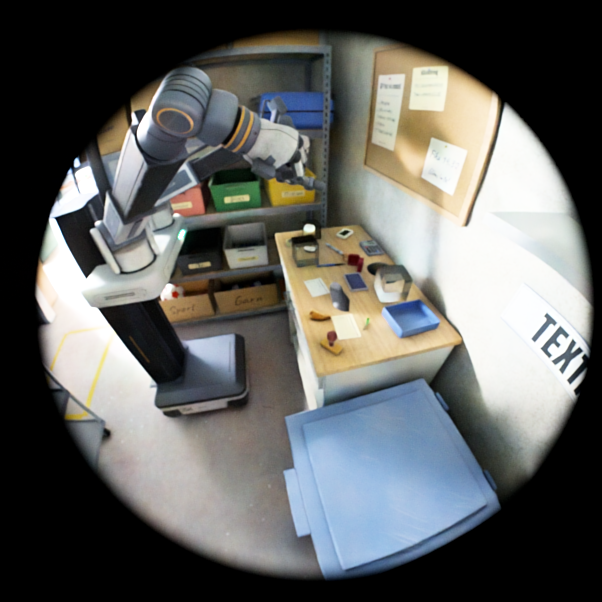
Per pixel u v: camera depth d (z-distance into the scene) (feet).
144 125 0.877
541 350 1.650
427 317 2.728
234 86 4.482
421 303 2.794
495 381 2.150
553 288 1.513
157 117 0.775
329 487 1.846
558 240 0.953
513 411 1.963
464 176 2.072
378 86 2.999
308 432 2.187
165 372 4.256
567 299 1.414
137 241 2.572
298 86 4.770
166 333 4.237
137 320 3.429
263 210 5.040
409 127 2.639
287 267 3.497
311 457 2.026
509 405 2.005
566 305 1.427
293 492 1.851
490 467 2.251
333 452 2.055
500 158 1.707
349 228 4.488
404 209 3.166
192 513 3.552
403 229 3.276
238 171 5.561
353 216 4.864
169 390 4.401
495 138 1.691
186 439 4.512
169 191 2.985
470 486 1.790
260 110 4.047
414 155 2.680
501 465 2.099
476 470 1.916
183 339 6.436
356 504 1.749
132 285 2.431
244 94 4.636
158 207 3.379
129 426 4.606
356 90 3.679
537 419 1.711
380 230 3.900
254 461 4.277
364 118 3.658
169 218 3.427
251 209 4.992
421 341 2.485
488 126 1.662
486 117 1.664
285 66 4.440
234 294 6.376
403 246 3.349
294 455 2.068
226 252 5.522
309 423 2.253
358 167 4.240
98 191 2.456
